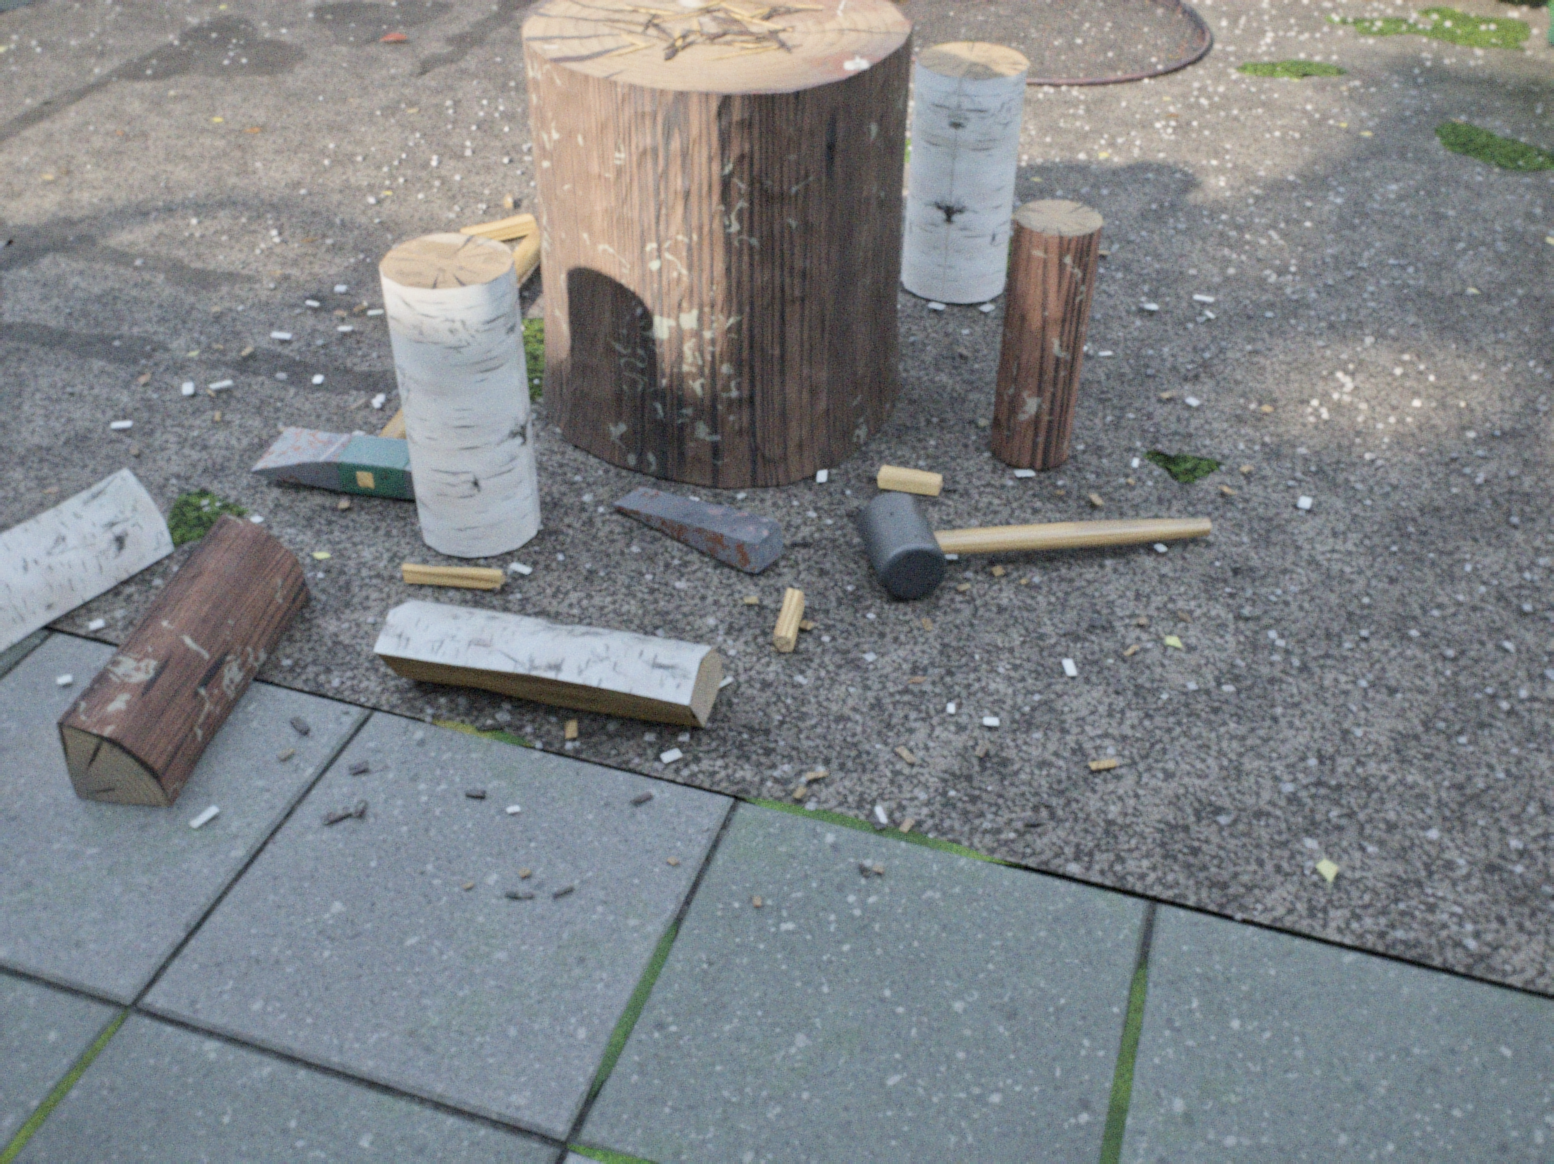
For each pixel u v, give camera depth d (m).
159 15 3.015
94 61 2.789
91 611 1.487
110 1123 1.035
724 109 1.430
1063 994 1.130
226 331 1.960
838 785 1.305
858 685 1.409
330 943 1.161
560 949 1.158
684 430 1.648
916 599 1.514
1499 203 2.322
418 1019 1.106
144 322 1.977
